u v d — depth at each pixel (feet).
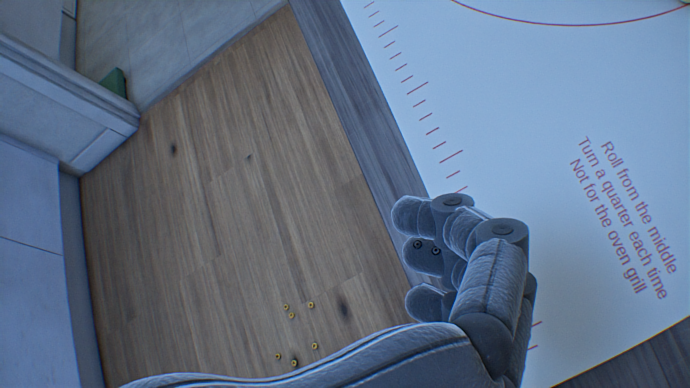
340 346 4.203
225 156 5.445
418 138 0.989
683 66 0.779
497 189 0.887
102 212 6.215
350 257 4.408
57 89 5.304
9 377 4.113
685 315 0.676
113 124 6.099
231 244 5.053
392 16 1.107
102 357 5.494
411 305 0.686
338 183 4.685
